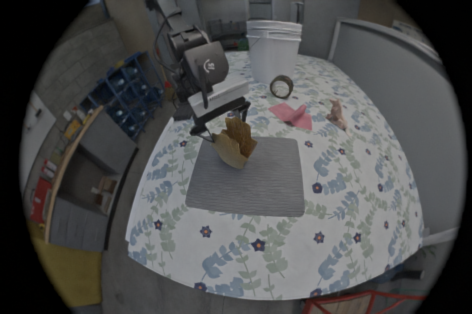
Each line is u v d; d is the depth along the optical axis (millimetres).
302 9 678
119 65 839
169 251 276
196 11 759
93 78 690
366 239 235
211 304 631
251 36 430
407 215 218
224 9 2373
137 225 312
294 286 216
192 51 128
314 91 589
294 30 342
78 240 422
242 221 312
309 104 525
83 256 453
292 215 304
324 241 262
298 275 229
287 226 296
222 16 2640
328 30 753
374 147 385
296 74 710
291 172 363
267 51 461
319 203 314
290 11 2196
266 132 449
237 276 244
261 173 369
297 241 274
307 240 271
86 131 615
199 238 295
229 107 233
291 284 220
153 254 269
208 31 3194
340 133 429
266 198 333
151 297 605
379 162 349
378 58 357
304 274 228
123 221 984
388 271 471
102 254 745
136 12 508
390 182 301
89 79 633
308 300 445
